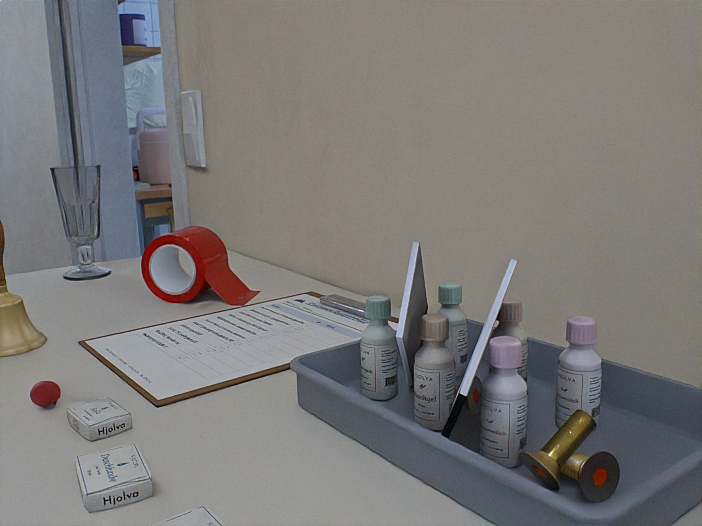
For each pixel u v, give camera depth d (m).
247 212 1.200
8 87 2.476
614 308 0.589
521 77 0.640
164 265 0.922
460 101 0.713
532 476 0.426
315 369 0.563
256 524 0.390
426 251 0.796
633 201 0.559
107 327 0.792
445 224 0.761
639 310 0.568
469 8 0.683
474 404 0.514
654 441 0.465
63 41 2.194
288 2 0.981
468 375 0.416
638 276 0.565
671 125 0.521
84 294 0.956
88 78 2.196
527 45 0.628
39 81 2.239
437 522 0.387
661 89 0.524
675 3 0.504
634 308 0.572
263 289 0.954
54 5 2.119
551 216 0.634
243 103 1.153
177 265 0.957
